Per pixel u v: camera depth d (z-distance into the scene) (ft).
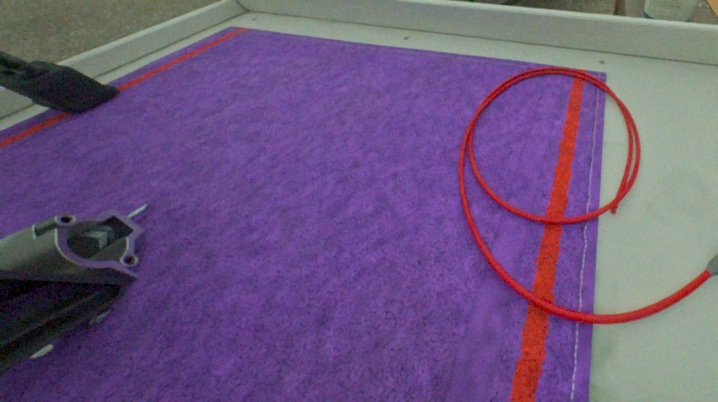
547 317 0.496
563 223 0.611
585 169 0.725
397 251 0.581
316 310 0.507
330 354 0.463
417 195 0.675
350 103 0.927
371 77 1.033
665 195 0.682
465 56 1.134
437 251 0.581
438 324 0.491
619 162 0.756
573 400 0.421
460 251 0.580
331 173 0.724
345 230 0.615
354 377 0.442
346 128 0.842
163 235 0.611
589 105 0.906
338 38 1.279
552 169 0.726
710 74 1.044
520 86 0.983
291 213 0.645
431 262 0.565
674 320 0.501
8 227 0.629
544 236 0.600
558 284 0.534
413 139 0.808
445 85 0.992
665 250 0.589
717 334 0.486
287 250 0.585
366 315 0.501
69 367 0.454
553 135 0.812
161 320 0.499
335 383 0.437
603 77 1.019
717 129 0.840
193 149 0.789
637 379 0.446
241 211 0.650
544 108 0.898
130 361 0.459
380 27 1.355
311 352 0.465
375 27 1.355
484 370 0.447
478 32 1.236
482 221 0.626
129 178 0.721
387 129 0.837
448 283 0.537
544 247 0.584
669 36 1.029
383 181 0.705
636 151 0.769
